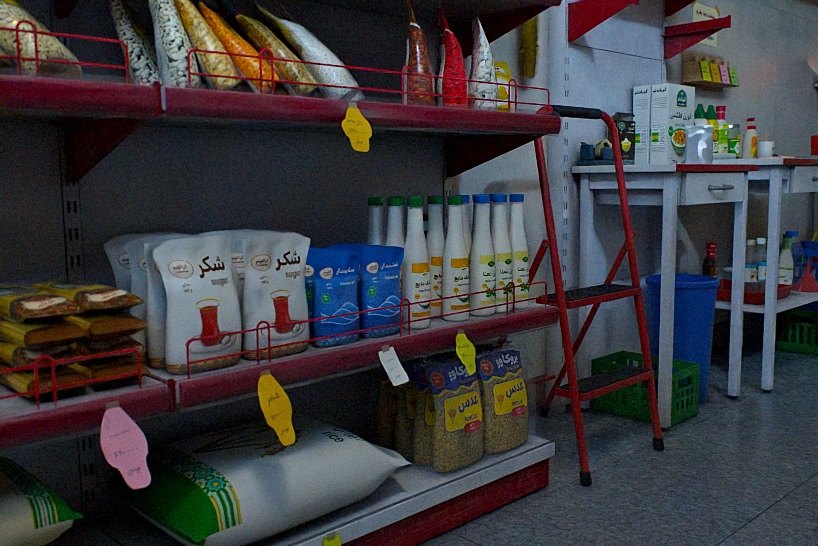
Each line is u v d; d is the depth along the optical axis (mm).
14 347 1162
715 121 3027
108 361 1209
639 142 2696
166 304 1302
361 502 1588
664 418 2362
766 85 3605
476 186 2289
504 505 1855
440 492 1658
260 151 1709
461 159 2069
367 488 1533
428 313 1624
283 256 1383
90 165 1350
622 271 2766
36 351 1144
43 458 1442
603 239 2667
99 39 1106
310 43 1433
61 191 1430
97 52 1452
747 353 3384
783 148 3794
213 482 1340
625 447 2238
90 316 1197
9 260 1375
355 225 1910
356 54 1871
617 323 2770
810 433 2338
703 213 3277
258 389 1297
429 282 1622
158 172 1552
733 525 1734
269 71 1331
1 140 1352
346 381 1929
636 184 2364
